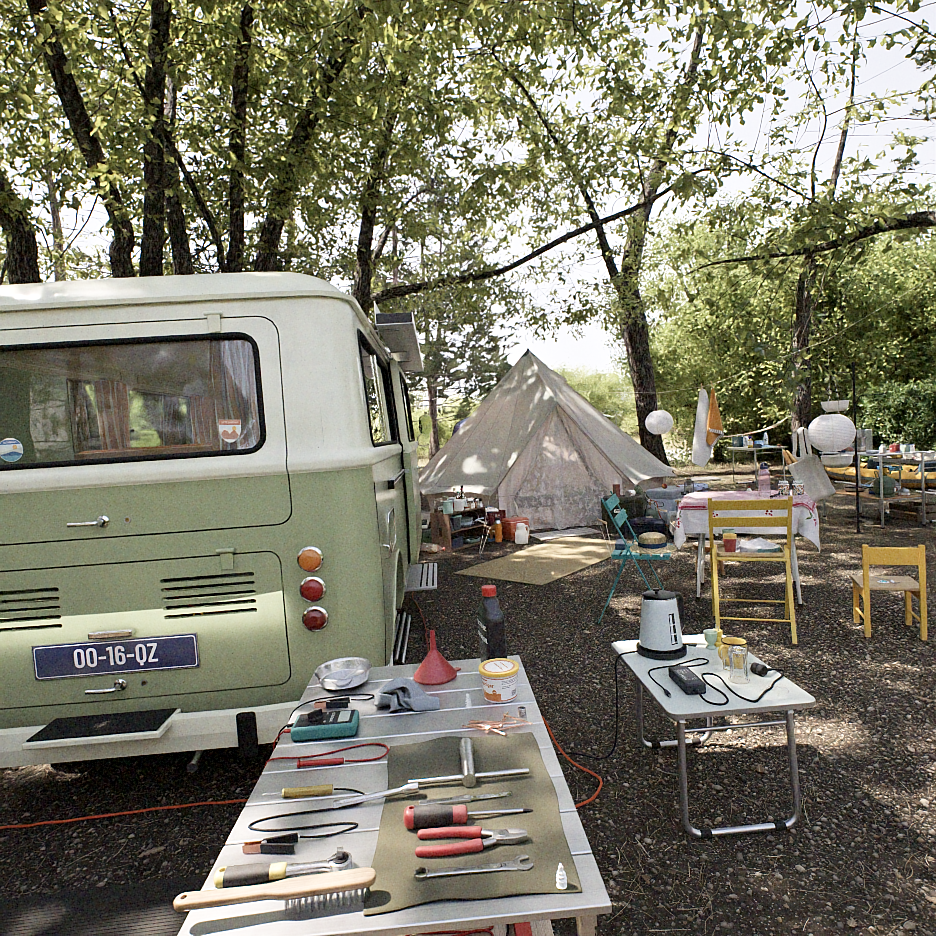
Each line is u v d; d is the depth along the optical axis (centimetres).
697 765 222.3
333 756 122.6
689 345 1477.3
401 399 370.6
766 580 465.9
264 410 198.6
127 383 363.2
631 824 193.1
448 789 108.2
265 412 198.6
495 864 87.8
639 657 220.3
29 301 198.5
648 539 380.2
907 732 236.6
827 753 224.1
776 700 180.3
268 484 197.0
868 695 269.0
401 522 332.4
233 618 197.5
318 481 198.5
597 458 758.5
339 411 202.4
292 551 198.2
